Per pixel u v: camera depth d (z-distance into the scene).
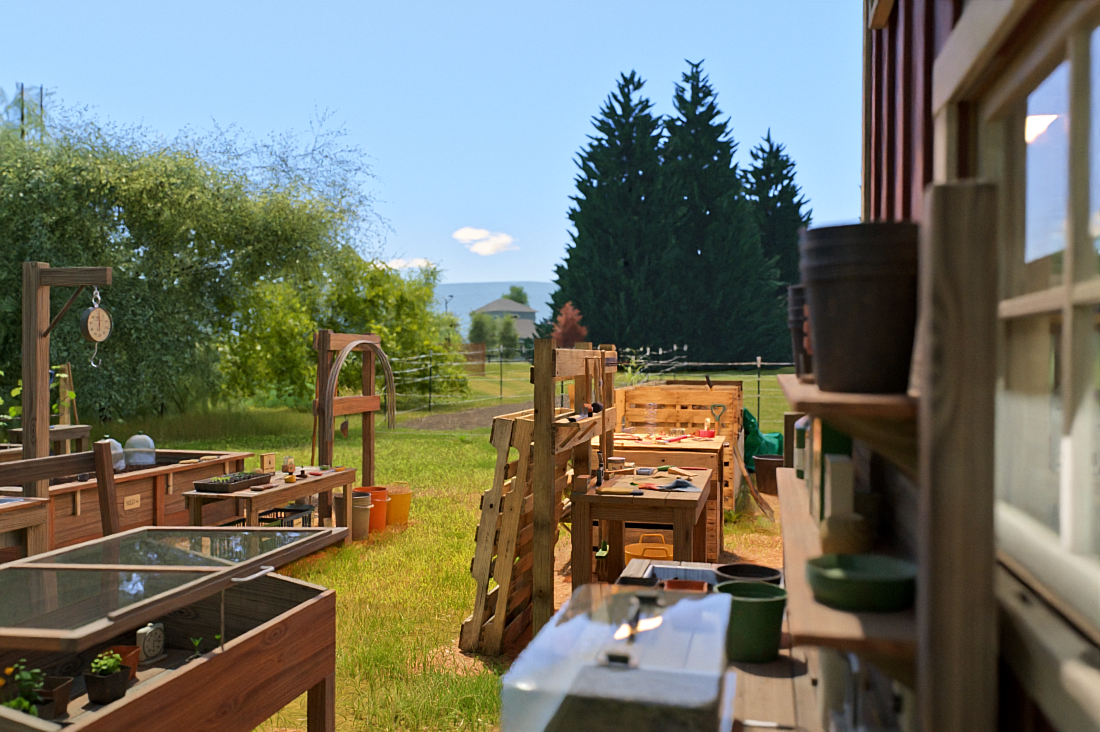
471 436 16.671
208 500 6.115
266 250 16.345
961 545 0.963
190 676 2.244
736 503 9.064
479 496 9.504
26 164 15.263
